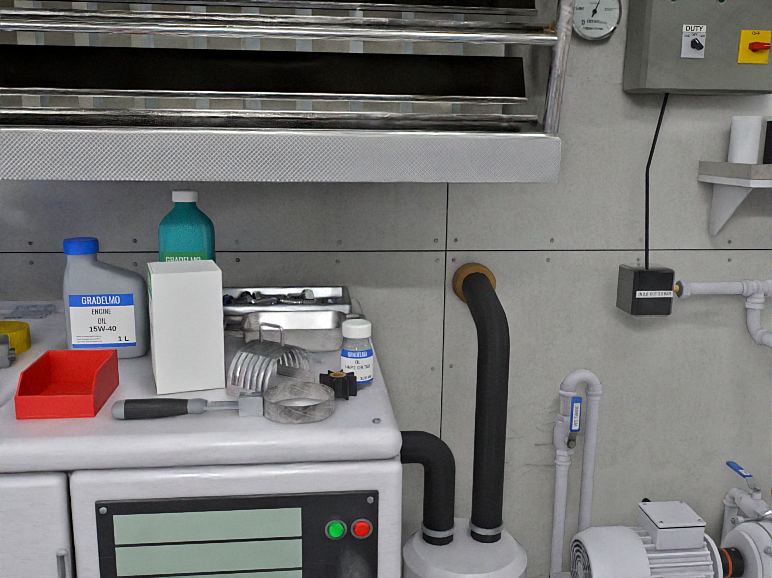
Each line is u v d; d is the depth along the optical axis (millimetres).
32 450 832
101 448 841
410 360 1690
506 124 1081
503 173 1026
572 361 1734
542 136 1031
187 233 1151
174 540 863
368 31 950
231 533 869
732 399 1800
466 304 1678
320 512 877
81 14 979
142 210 1558
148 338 1179
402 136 1007
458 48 1550
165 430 868
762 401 1810
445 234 1639
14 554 852
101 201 1545
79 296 1107
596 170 1648
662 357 1757
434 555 1480
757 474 1850
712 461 1829
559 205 1654
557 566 1717
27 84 1082
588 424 1658
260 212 1585
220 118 1046
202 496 860
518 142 1020
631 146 1645
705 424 1806
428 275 1654
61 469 846
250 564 880
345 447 871
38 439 841
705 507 1853
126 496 853
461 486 1768
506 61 1173
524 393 1737
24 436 845
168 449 849
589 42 1589
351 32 947
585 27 1557
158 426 879
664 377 1768
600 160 1644
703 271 1725
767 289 1632
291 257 1612
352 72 1141
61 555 849
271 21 1008
